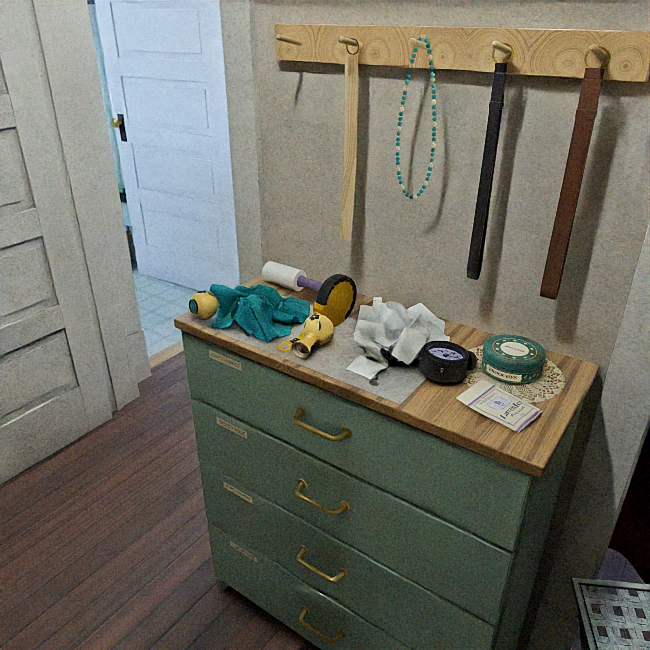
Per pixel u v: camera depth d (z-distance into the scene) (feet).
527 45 3.133
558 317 3.701
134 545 6.114
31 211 6.227
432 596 3.728
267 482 4.330
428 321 3.799
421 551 3.618
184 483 6.921
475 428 3.094
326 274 4.710
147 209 11.469
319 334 3.728
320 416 3.678
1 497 6.706
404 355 3.517
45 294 6.658
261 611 5.447
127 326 8.339
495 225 3.707
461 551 3.410
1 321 6.338
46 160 6.203
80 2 6.479
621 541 4.974
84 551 6.043
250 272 5.136
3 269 6.174
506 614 3.612
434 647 3.927
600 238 3.363
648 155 3.057
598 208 3.305
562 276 3.582
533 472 2.875
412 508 3.512
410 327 3.848
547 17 3.080
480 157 3.591
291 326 4.065
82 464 7.203
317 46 3.879
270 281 4.663
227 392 4.175
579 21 3.002
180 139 10.228
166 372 9.042
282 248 4.884
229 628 5.294
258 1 4.080
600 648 3.554
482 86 3.416
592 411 3.816
